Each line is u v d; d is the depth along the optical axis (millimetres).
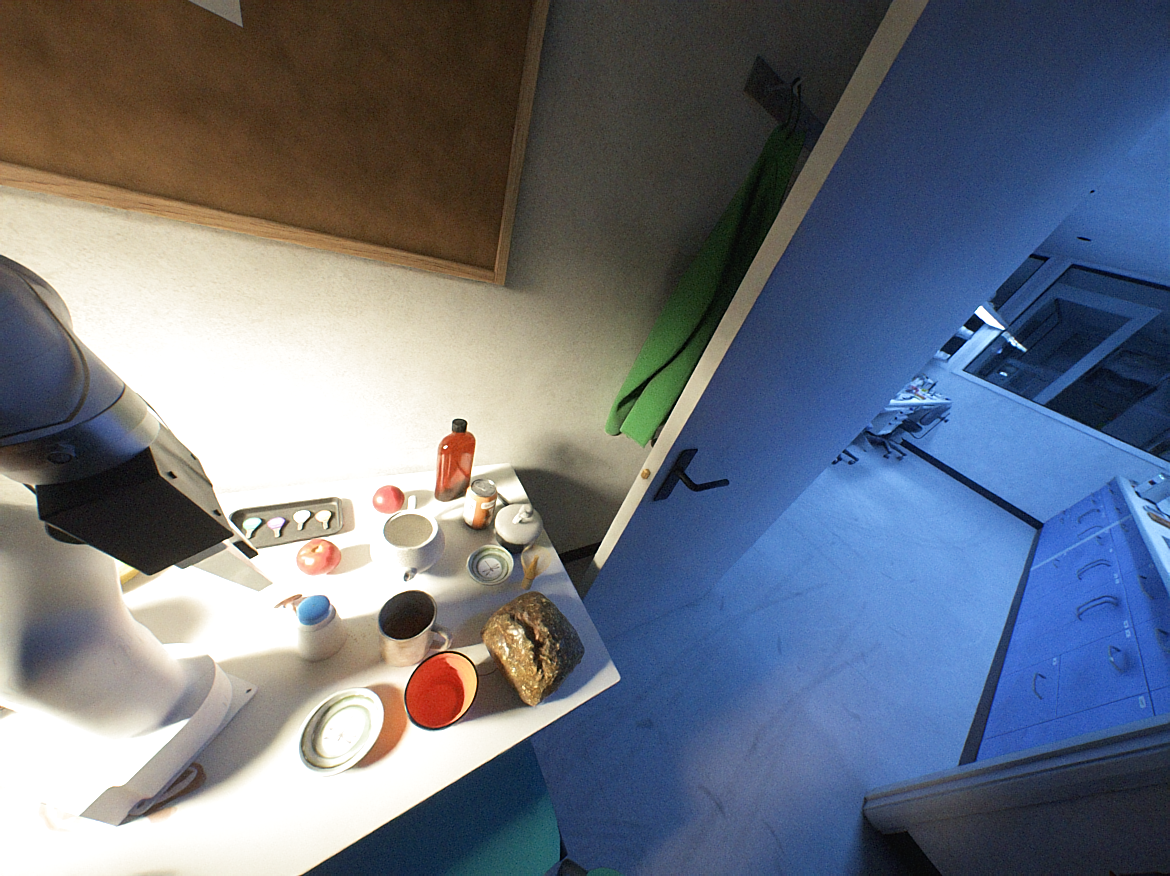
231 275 498
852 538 2735
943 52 381
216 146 413
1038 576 2796
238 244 482
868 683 1714
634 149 649
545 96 539
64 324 208
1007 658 1990
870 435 5217
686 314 806
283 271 522
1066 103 535
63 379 198
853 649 1852
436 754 484
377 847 594
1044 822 922
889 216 517
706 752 1253
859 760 1407
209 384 567
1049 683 1557
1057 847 907
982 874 1029
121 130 376
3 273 189
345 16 398
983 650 2192
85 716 315
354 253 532
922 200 528
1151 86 613
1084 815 867
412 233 557
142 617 496
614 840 1003
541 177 606
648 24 543
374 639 565
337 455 755
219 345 541
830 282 556
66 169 375
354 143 465
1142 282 3636
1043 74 472
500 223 608
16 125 347
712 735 1303
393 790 445
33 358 186
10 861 332
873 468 4138
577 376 946
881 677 1768
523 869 622
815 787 1279
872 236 529
